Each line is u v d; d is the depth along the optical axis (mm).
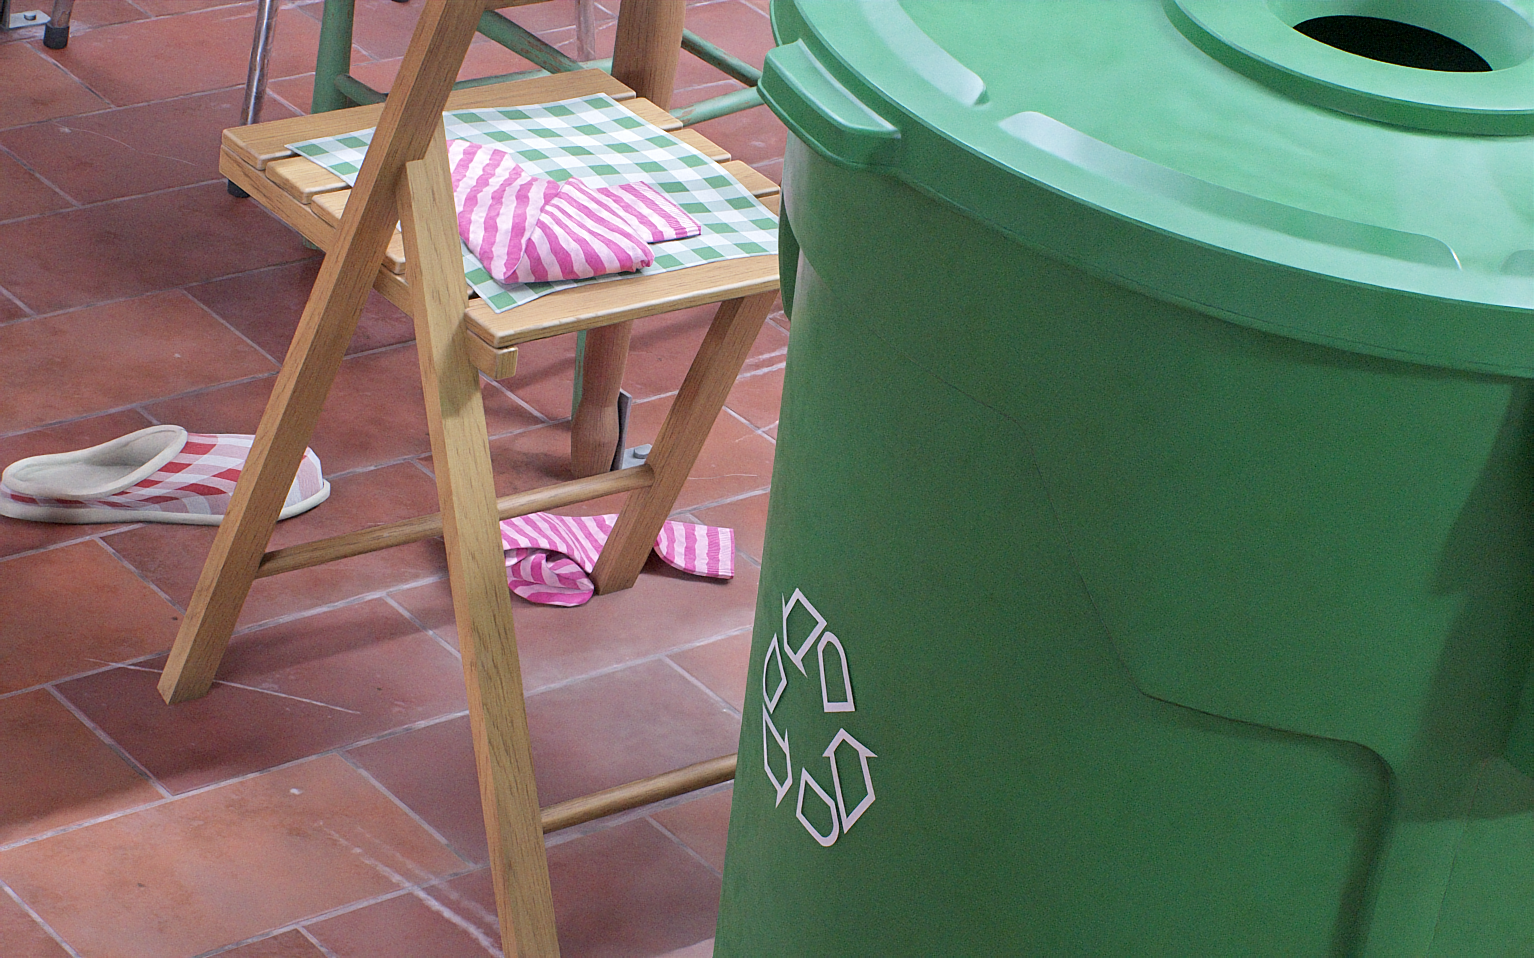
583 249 2945
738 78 3996
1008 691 2319
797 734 2479
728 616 3472
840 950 2476
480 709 2927
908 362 2306
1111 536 2227
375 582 3441
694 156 3176
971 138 2189
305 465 3503
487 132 3164
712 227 3071
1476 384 2140
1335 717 2239
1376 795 2280
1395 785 2264
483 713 2925
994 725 2333
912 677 2365
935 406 2295
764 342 3918
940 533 2317
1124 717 2287
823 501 2412
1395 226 2168
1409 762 2253
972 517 2296
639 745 3282
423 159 2877
